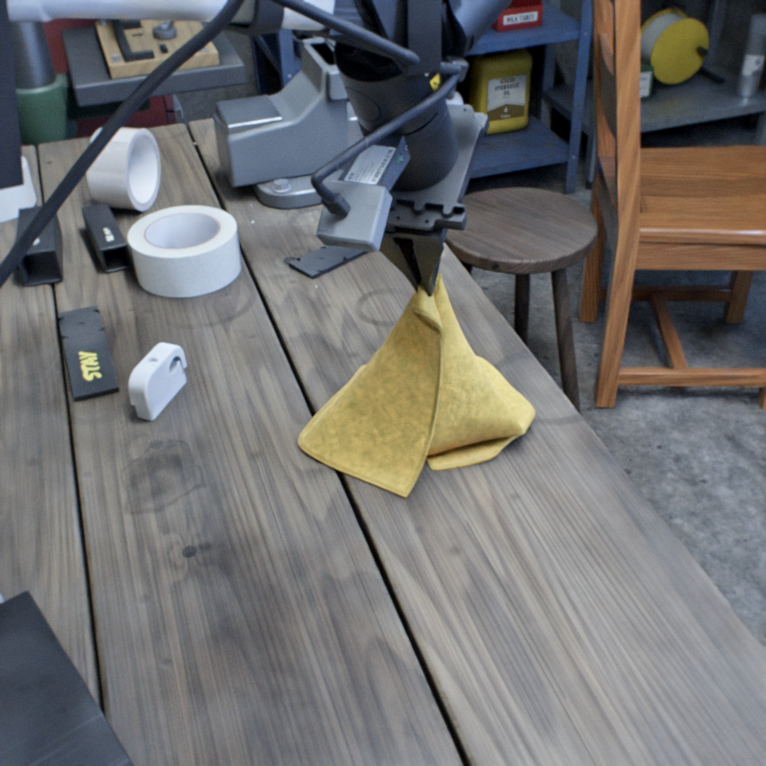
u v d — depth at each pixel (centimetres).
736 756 58.9
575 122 301.1
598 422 224.1
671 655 64.8
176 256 99.3
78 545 74.4
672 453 215.0
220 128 116.8
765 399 223.6
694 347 246.4
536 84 337.1
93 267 107.6
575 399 196.3
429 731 60.8
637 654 64.9
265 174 117.2
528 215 188.4
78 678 60.4
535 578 70.3
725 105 318.3
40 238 104.7
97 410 87.4
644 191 213.7
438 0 52.2
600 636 66.1
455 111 67.5
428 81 57.4
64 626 68.2
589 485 77.8
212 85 158.5
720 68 344.8
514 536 73.6
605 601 68.5
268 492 78.3
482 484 78.2
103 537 74.9
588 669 64.1
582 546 72.7
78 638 67.3
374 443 79.1
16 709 58.8
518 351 92.6
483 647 65.7
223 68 157.6
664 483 207.6
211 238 102.1
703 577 70.0
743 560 189.9
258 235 112.3
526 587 69.7
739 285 247.0
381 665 64.8
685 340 249.0
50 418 86.7
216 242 101.4
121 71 153.8
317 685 63.7
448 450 81.3
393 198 64.8
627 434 220.5
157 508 77.2
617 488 77.5
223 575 71.5
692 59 324.2
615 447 217.1
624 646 65.4
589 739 60.0
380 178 57.4
